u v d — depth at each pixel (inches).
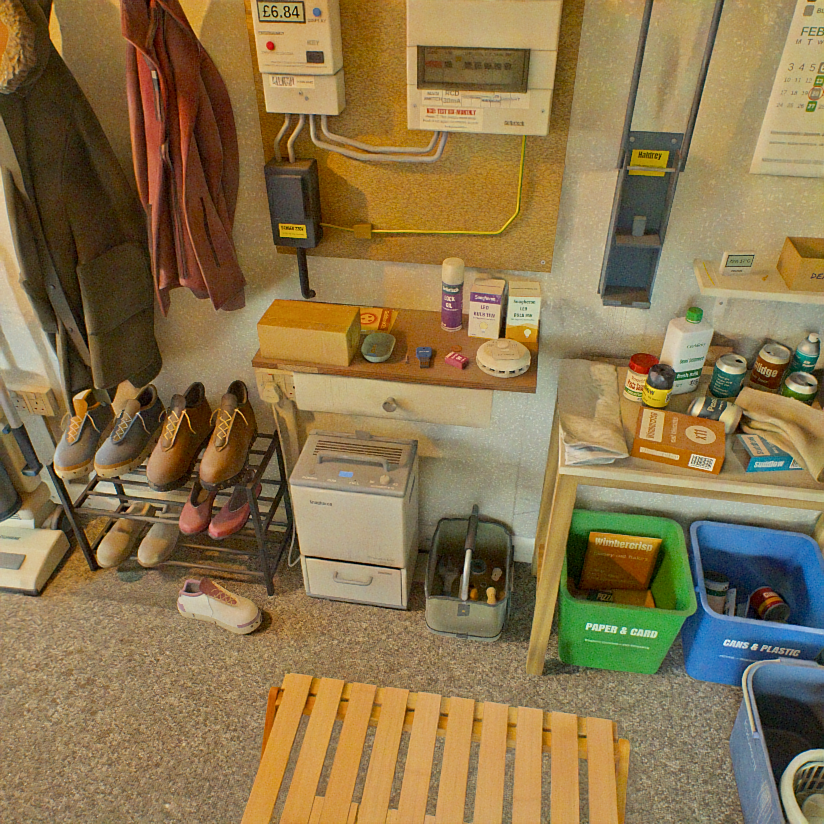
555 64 50.05
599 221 60.31
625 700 72.66
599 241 61.37
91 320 63.87
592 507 80.34
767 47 50.66
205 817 64.03
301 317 60.75
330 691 32.19
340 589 80.52
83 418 75.11
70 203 59.87
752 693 62.34
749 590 79.58
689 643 73.93
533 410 73.49
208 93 57.73
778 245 59.03
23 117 55.39
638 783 66.17
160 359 76.10
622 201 58.73
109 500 93.00
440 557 86.91
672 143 55.31
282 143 60.05
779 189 56.34
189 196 56.73
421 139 57.92
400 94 56.07
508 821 63.63
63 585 84.48
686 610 67.08
